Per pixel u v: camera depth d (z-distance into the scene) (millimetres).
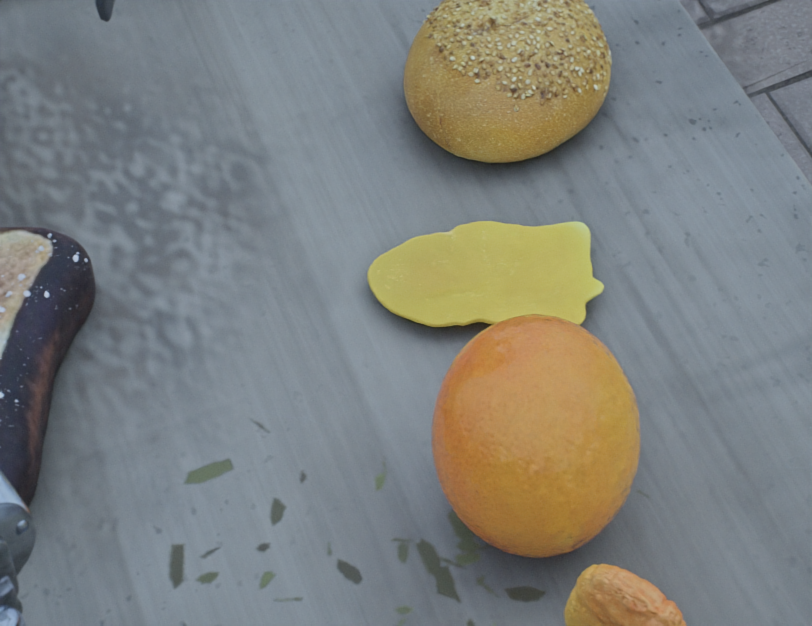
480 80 680
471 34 688
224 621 581
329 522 602
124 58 749
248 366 645
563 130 686
